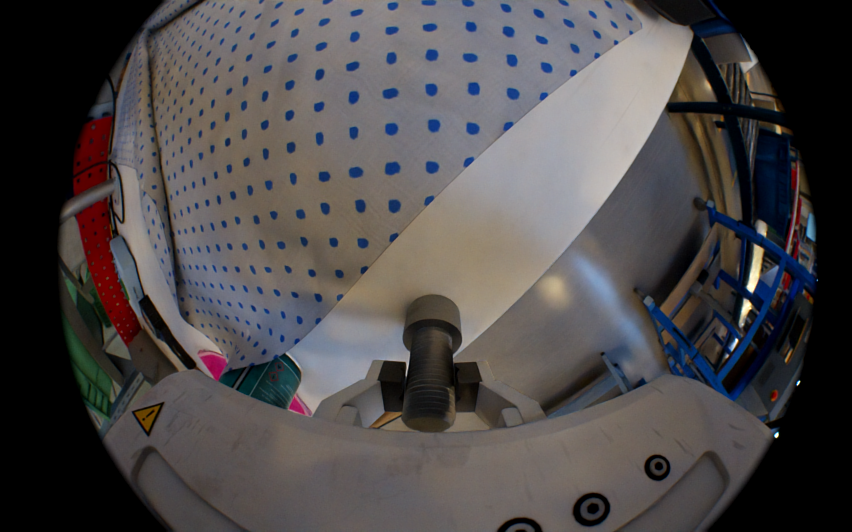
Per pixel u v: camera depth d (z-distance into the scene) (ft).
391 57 0.210
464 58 0.211
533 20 0.166
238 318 0.435
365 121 0.254
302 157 0.273
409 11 0.170
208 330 0.467
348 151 0.273
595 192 0.294
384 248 0.342
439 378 0.252
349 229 0.326
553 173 0.287
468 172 0.293
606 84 0.206
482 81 0.227
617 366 5.056
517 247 0.342
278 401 0.375
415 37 0.195
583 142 0.260
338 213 0.314
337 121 0.252
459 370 0.273
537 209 0.313
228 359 0.475
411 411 0.209
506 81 0.224
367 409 0.222
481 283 0.373
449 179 0.295
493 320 0.410
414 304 0.375
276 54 0.181
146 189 0.180
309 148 0.267
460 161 0.282
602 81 0.205
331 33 0.180
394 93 0.237
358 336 0.438
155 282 0.426
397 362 0.288
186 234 0.323
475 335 0.428
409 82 0.230
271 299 0.395
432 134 0.264
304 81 0.216
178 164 0.238
